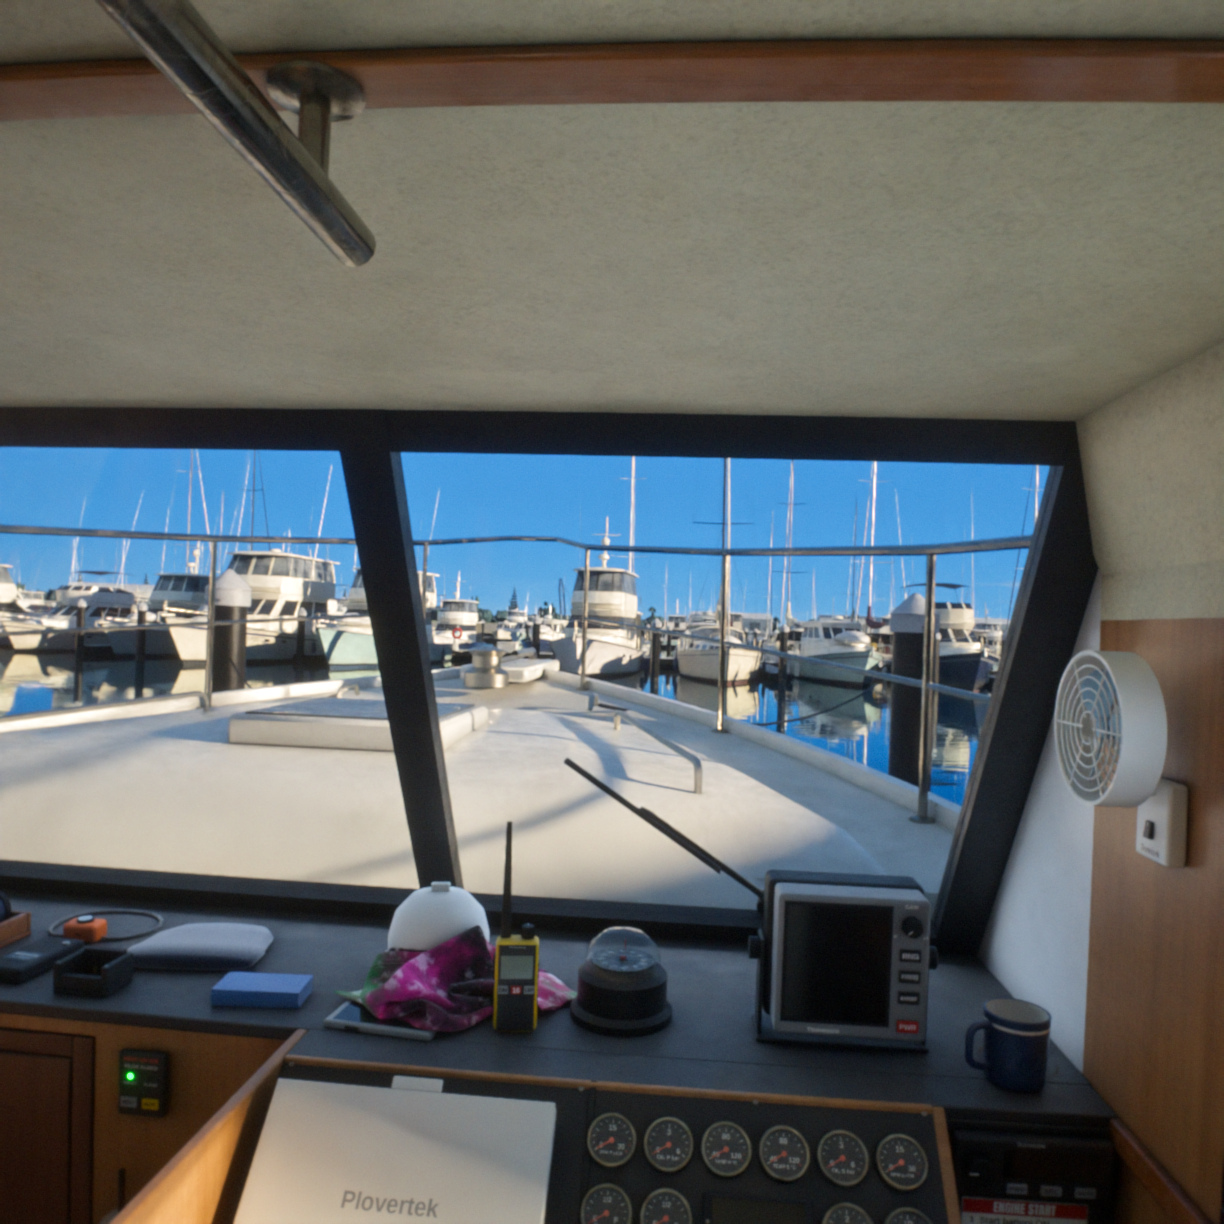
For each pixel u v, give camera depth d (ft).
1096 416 3.395
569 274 2.273
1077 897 3.970
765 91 1.421
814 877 4.148
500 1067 3.741
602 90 1.435
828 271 2.192
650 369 3.089
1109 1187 3.414
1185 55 1.280
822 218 1.911
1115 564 3.702
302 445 3.939
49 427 4.002
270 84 1.424
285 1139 3.333
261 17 1.316
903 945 3.851
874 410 3.532
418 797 4.990
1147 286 2.192
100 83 1.447
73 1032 4.132
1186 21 1.243
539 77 1.406
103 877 5.695
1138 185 1.708
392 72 1.403
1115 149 1.586
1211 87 1.349
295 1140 3.329
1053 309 2.377
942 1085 3.701
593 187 1.813
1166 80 1.339
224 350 3.023
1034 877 4.464
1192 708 3.120
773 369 3.034
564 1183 3.400
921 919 3.846
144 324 2.769
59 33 1.359
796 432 3.703
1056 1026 4.123
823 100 1.438
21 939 4.933
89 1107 4.108
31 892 5.761
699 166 1.715
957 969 5.028
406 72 1.402
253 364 3.184
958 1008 4.491
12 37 1.369
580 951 5.131
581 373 3.168
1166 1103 3.164
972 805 4.666
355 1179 3.232
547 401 3.583
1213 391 2.687
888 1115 3.521
